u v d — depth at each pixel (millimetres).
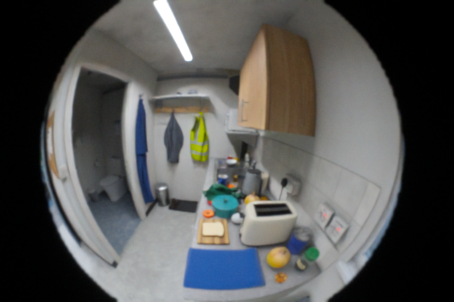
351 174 273
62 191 281
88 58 304
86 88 1089
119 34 450
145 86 1442
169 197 2107
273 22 545
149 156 1859
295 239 396
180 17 534
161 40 835
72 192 375
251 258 401
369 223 118
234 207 718
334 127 382
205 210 750
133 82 1123
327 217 330
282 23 522
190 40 935
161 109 1857
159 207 1934
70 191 352
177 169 2119
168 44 947
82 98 1068
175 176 2148
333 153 392
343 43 159
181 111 1884
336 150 374
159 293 473
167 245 1186
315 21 231
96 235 507
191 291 231
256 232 460
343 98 299
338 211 300
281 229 453
